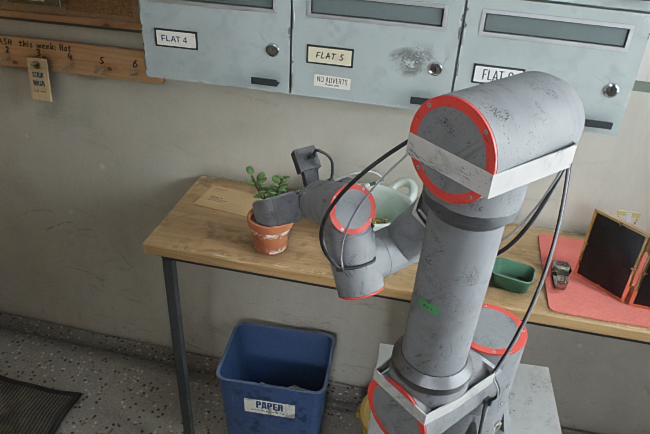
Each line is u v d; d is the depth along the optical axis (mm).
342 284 967
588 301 1288
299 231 1475
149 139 1675
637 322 1236
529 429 1028
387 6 1107
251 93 1534
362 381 1983
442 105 609
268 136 1587
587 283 1343
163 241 1411
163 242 1407
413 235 953
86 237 1923
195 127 1622
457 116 598
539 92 634
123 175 1760
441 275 712
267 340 1899
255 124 1577
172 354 2106
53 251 1990
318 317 1879
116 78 1577
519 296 1299
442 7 1084
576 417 1860
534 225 1550
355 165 1575
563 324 1254
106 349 2173
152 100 1608
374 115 1491
